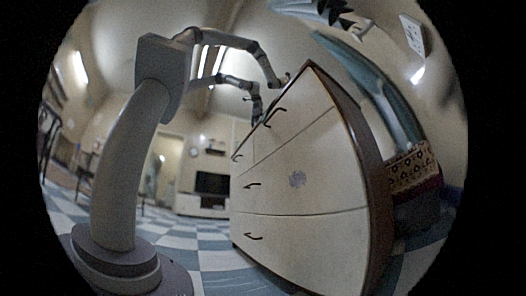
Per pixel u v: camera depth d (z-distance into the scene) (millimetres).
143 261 123
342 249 134
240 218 613
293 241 254
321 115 275
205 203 2572
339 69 2392
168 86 392
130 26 924
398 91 485
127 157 227
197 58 2265
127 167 221
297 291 179
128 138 238
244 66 2583
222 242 797
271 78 647
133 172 241
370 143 272
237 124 4188
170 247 475
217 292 187
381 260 78
